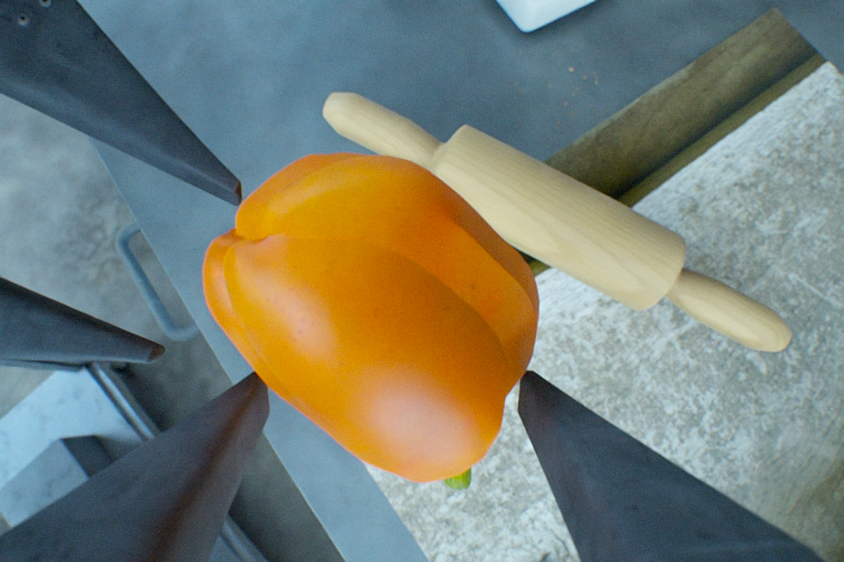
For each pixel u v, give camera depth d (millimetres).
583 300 288
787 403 276
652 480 83
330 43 329
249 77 320
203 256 287
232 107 313
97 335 104
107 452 852
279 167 303
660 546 68
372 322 91
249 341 108
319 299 90
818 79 339
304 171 114
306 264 91
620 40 341
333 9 337
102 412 869
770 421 273
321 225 93
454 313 100
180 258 286
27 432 853
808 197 313
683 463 265
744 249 301
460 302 101
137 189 296
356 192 95
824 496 263
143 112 111
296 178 112
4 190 1130
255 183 300
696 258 298
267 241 95
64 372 884
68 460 753
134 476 82
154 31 326
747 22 352
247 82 318
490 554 250
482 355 104
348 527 252
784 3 359
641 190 308
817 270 299
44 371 1026
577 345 280
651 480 83
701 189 310
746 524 72
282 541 962
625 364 279
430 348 95
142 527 71
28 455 843
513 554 250
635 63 336
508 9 322
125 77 110
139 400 1020
